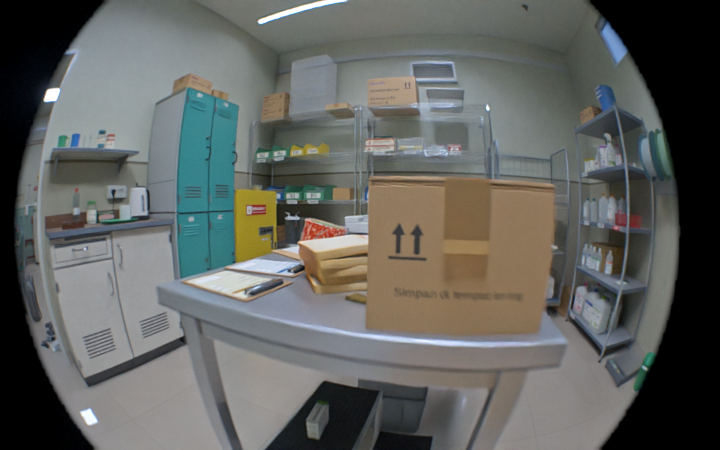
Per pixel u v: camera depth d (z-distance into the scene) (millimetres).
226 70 2387
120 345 1108
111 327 1068
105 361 957
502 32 2194
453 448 860
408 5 2098
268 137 3277
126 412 785
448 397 1261
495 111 2508
